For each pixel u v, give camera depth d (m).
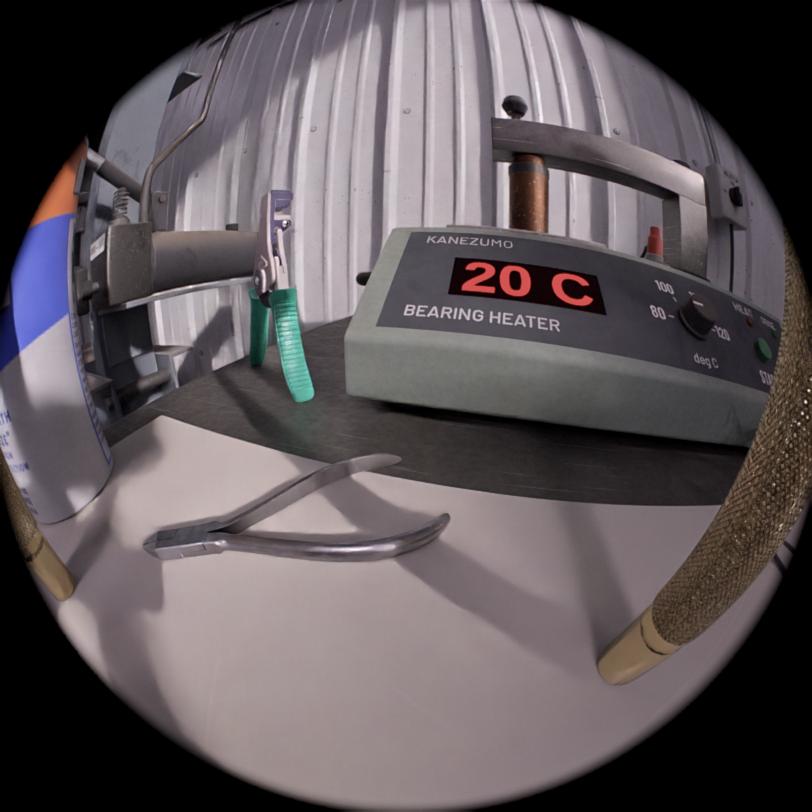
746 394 0.119
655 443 0.170
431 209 0.544
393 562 0.099
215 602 0.072
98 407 0.343
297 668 0.058
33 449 0.058
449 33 0.320
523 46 0.298
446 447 0.172
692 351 0.142
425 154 0.494
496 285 0.186
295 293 0.215
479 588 0.088
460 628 0.074
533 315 0.172
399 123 0.475
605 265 0.185
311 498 0.128
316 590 0.085
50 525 0.064
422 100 0.438
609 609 0.071
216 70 0.232
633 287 0.173
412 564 0.098
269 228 0.203
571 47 0.257
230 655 0.056
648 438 0.177
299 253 0.642
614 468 0.148
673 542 0.090
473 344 0.169
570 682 0.050
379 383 0.191
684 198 0.186
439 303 0.186
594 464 0.154
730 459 0.139
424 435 0.184
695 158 0.290
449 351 0.171
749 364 0.127
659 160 0.179
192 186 0.633
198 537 0.089
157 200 0.260
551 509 0.122
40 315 0.056
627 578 0.081
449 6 0.257
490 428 0.193
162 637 0.052
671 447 0.164
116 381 0.335
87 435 0.097
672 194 0.199
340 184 0.563
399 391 0.189
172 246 0.303
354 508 0.124
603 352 0.153
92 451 0.100
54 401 0.072
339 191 0.571
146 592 0.065
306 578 0.089
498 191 0.482
